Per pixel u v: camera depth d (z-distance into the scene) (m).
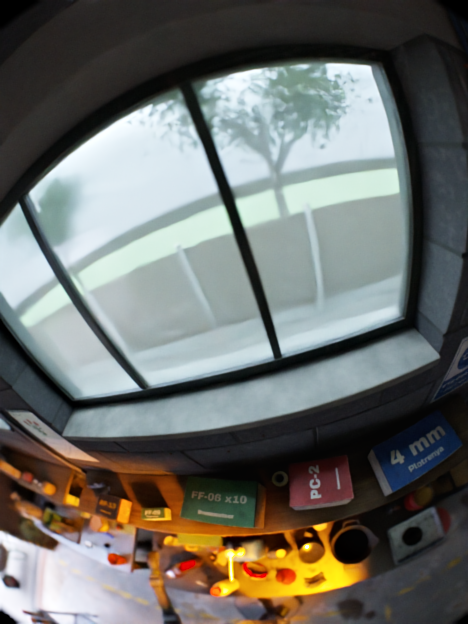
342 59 0.169
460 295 0.300
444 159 0.201
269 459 0.638
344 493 0.405
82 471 0.833
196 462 0.644
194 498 0.531
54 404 0.574
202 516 0.476
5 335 0.448
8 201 0.258
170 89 0.211
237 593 0.556
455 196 0.219
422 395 0.500
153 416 0.537
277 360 0.529
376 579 0.644
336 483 0.436
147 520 0.570
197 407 0.525
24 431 0.614
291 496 0.449
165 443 0.544
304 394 0.461
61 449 0.674
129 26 0.073
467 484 0.517
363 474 0.528
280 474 0.627
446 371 0.446
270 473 0.649
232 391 0.535
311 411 0.437
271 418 0.442
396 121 0.231
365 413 0.504
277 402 0.468
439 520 0.489
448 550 0.492
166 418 0.521
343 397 0.419
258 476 0.651
